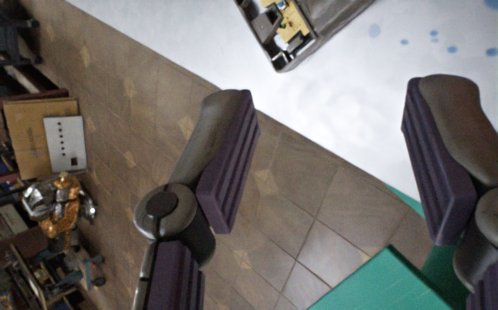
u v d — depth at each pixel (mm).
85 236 3793
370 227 1239
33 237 3770
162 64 1767
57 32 2519
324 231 1394
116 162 2562
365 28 199
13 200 6053
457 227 55
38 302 3309
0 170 4341
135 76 1983
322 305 412
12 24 2550
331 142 240
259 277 1806
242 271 1897
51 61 2785
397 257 322
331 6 192
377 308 356
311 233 1447
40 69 3021
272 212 1569
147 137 2121
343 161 1225
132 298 3384
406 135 76
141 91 1992
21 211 4082
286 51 236
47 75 2952
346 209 1285
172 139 1935
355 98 217
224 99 80
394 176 217
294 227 1504
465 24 166
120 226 2947
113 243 3222
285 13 225
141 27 348
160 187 63
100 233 3391
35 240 3813
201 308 57
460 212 52
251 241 1749
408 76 191
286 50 235
